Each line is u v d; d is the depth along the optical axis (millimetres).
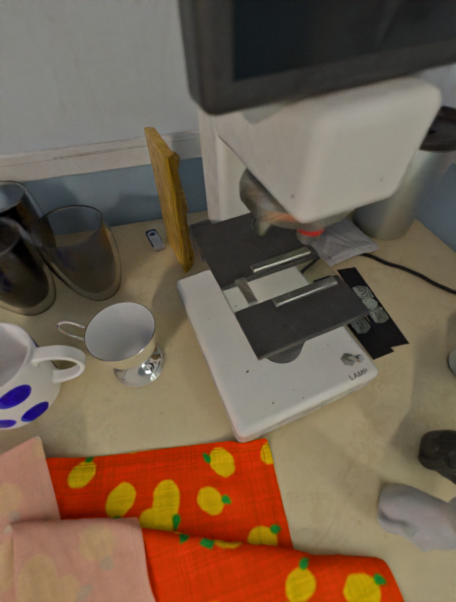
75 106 358
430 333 359
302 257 218
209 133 209
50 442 286
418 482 262
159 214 512
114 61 335
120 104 369
